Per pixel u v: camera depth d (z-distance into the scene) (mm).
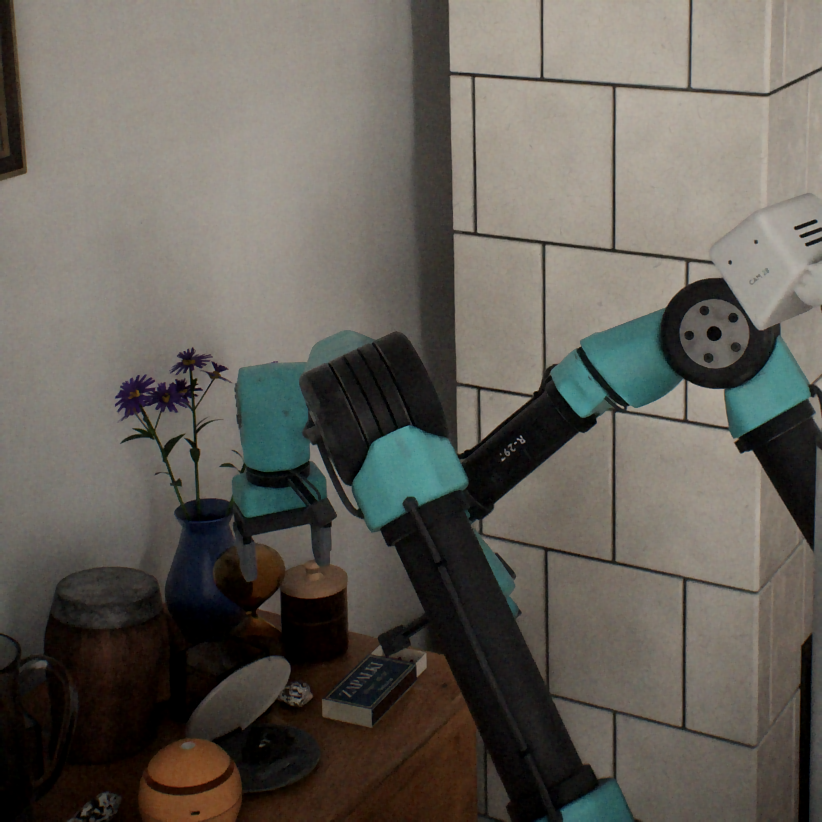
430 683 2085
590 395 1796
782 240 1444
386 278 2752
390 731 1984
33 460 2087
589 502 2633
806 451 1747
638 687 2662
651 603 2620
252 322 2447
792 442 1748
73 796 1877
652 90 2441
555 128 2524
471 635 1508
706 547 2556
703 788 2647
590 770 1509
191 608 2155
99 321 2164
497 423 2680
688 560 2574
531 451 1827
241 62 2365
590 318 2564
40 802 1869
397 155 2744
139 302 2228
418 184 2810
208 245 2341
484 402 2683
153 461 2286
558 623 2706
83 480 2169
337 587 2122
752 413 1744
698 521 2553
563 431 1822
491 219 2607
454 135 2606
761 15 2343
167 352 2288
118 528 2238
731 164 2408
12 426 2050
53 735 1946
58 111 2063
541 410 1825
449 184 2899
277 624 2235
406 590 2909
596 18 2456
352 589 2757
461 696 2060
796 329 2574
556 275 2576
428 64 2800
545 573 2703
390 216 2744
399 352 1559
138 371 2240
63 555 2152
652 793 2692
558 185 2542
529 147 2551
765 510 2528
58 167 2073
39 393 2084
